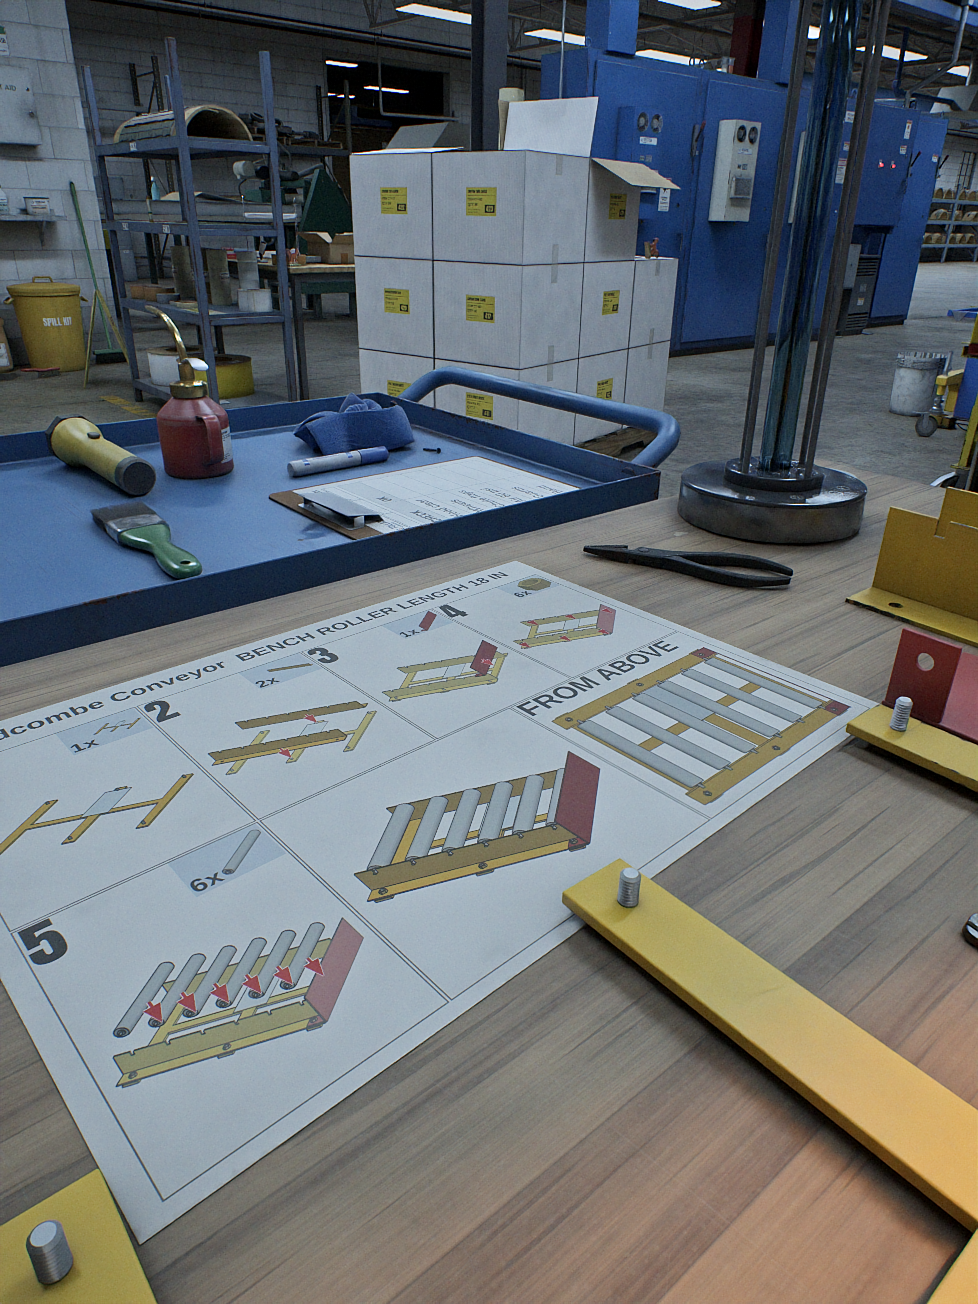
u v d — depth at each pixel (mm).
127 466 975
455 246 3590
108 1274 207
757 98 7377
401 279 3809
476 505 984
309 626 561
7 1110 257
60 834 370
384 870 354
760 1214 234
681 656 534
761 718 469
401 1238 227
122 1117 255
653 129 6597
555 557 687
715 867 360
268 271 4944
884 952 320
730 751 439
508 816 387
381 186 3701
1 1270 207
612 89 6393
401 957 312
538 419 3826
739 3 10287
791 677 512
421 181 3577
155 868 352
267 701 474
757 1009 280
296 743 437
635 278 4161
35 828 373
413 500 996
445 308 3727
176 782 405
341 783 407
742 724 463
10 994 294
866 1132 244
